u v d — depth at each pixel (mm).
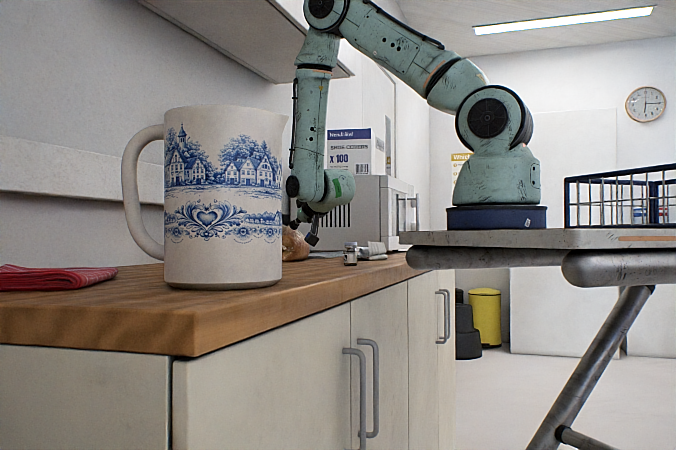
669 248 790
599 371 1271
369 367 1074
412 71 1060
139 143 753
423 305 1643
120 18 1278
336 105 2733
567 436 1194
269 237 713
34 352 550
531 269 4634
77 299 595
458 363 4331
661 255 769
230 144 682
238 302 570
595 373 1268
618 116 4896
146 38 1364
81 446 531
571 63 5017
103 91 1224
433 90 1031
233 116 684
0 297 620
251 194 693
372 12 1104
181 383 503
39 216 1060
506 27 4501
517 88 5154
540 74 5095
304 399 760
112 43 1252
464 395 3467
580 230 714
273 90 2049
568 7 4157
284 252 1443
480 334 4923
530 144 4648
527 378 3873
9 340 559
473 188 969
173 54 1468
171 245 700
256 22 1444
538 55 5102
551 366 4224
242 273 686
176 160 694
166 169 714
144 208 1350
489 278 5209
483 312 4915
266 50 1662
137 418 513
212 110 680
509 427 2890
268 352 655
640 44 4852
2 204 986
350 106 2952
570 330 4539
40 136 1064
